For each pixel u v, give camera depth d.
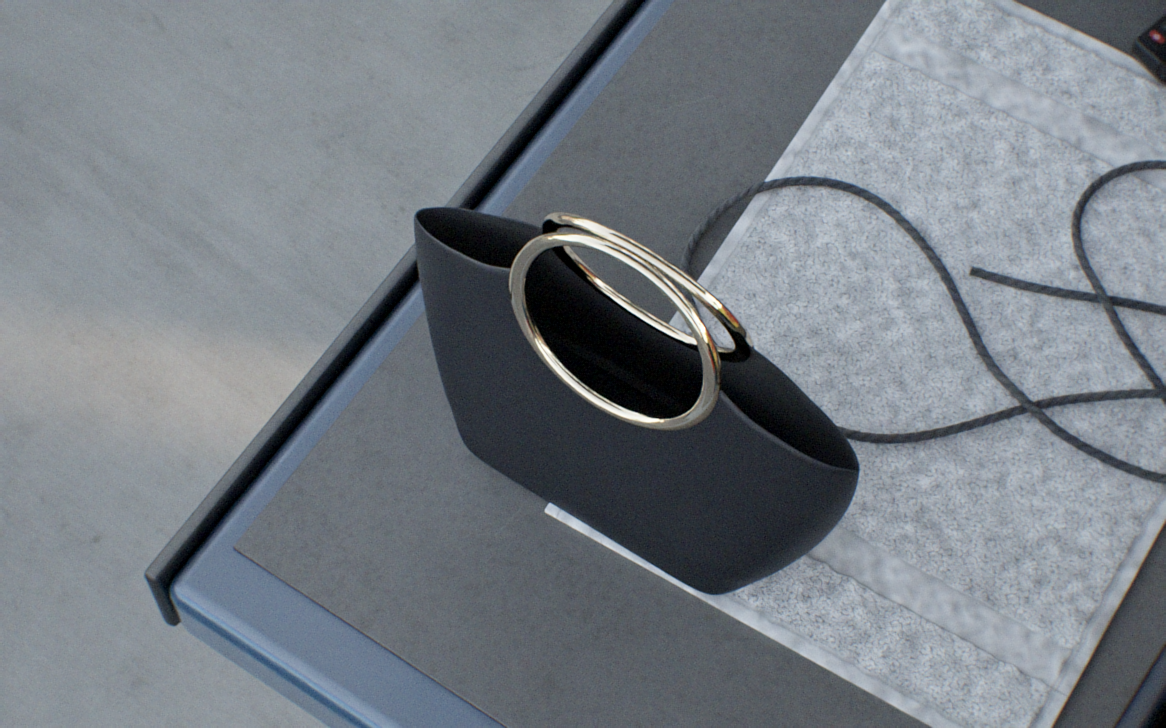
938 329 1.398
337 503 1.360
